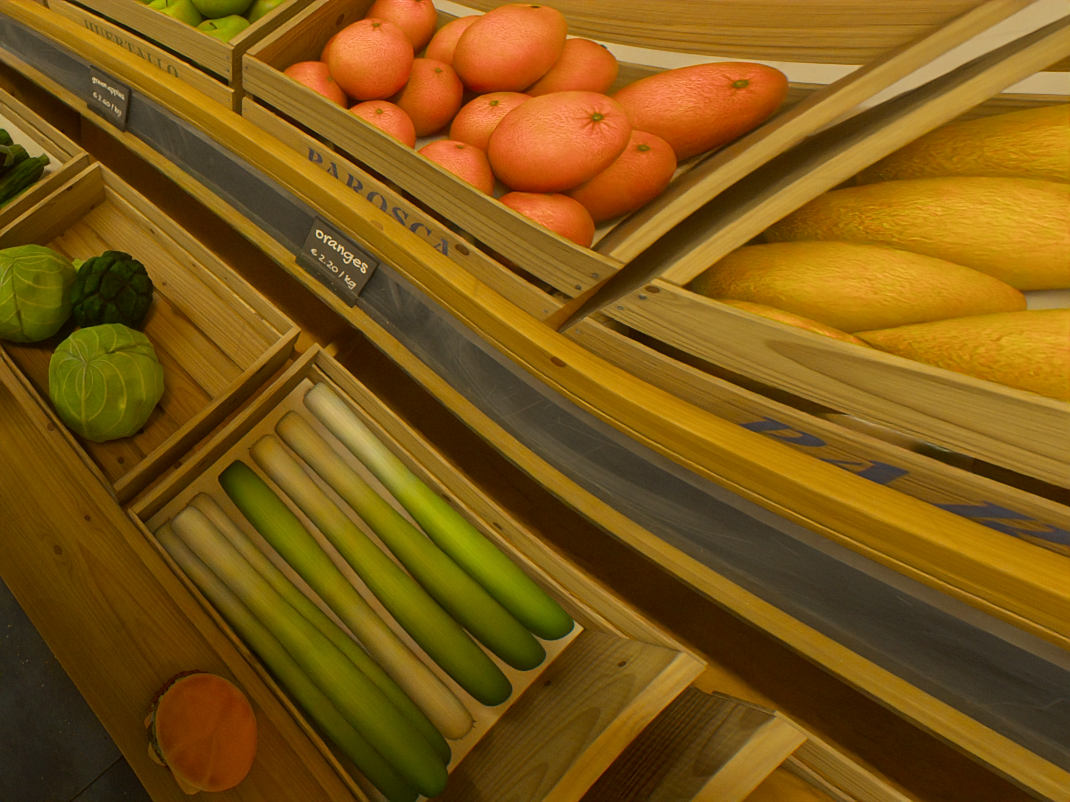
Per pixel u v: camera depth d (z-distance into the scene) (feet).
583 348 1.114
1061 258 0.973
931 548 0.905
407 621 1.604
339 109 1.335
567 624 1.495
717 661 2.234
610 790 1.334
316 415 2.075
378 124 1.374
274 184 1.679
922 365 0.812
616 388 1.060
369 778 1.450
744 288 1.037
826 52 1.161
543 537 2.527
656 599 2.260
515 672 1.557
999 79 0.968
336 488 1.910
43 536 2.173
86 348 2.110
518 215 1.063
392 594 1.644
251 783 1.582
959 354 0.883
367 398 1.895
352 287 1.540
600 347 1.088
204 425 2.076
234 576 1.753
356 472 1.988
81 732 3.130
